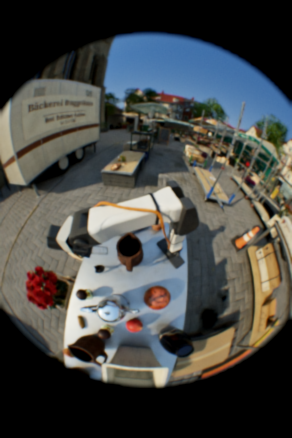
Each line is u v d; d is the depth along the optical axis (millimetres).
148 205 189
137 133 2439
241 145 5793
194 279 875
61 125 1241
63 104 884
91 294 342
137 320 267
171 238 349
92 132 2517
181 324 275
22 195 1329
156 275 470
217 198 1563
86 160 2658
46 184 1703
